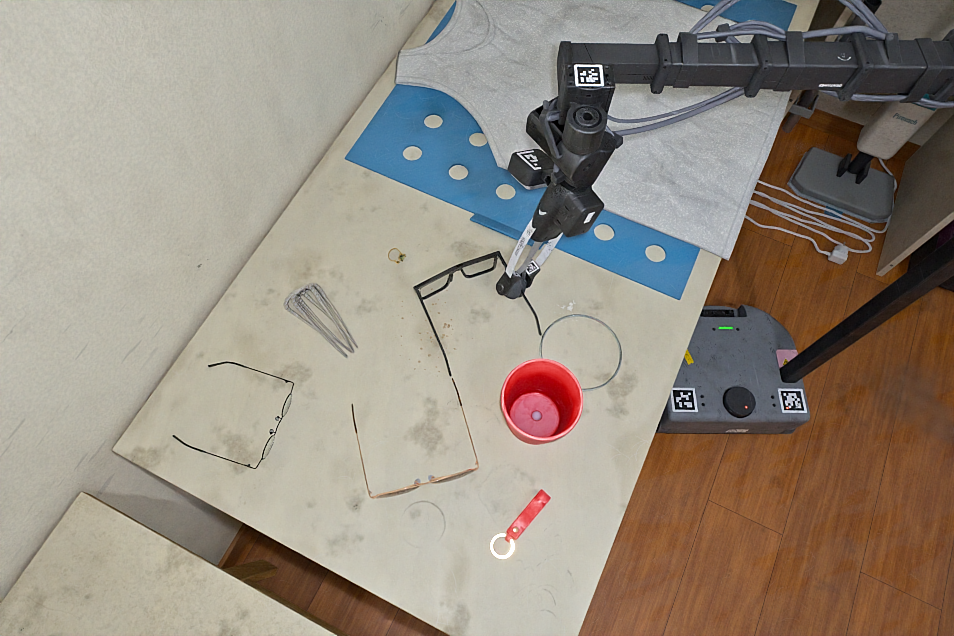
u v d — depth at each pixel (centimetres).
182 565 83.4
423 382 93.7
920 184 185.3
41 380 74.1
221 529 140.7
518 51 118.6
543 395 92.3
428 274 100.9
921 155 194.1
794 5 125.1
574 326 97.6
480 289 99.9
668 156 109.4
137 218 77.5
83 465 87.6
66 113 62.6
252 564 145.9
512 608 81.8
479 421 91.5
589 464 89.3
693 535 158.2
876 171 198.3
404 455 89.4
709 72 72.6
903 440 168.5
